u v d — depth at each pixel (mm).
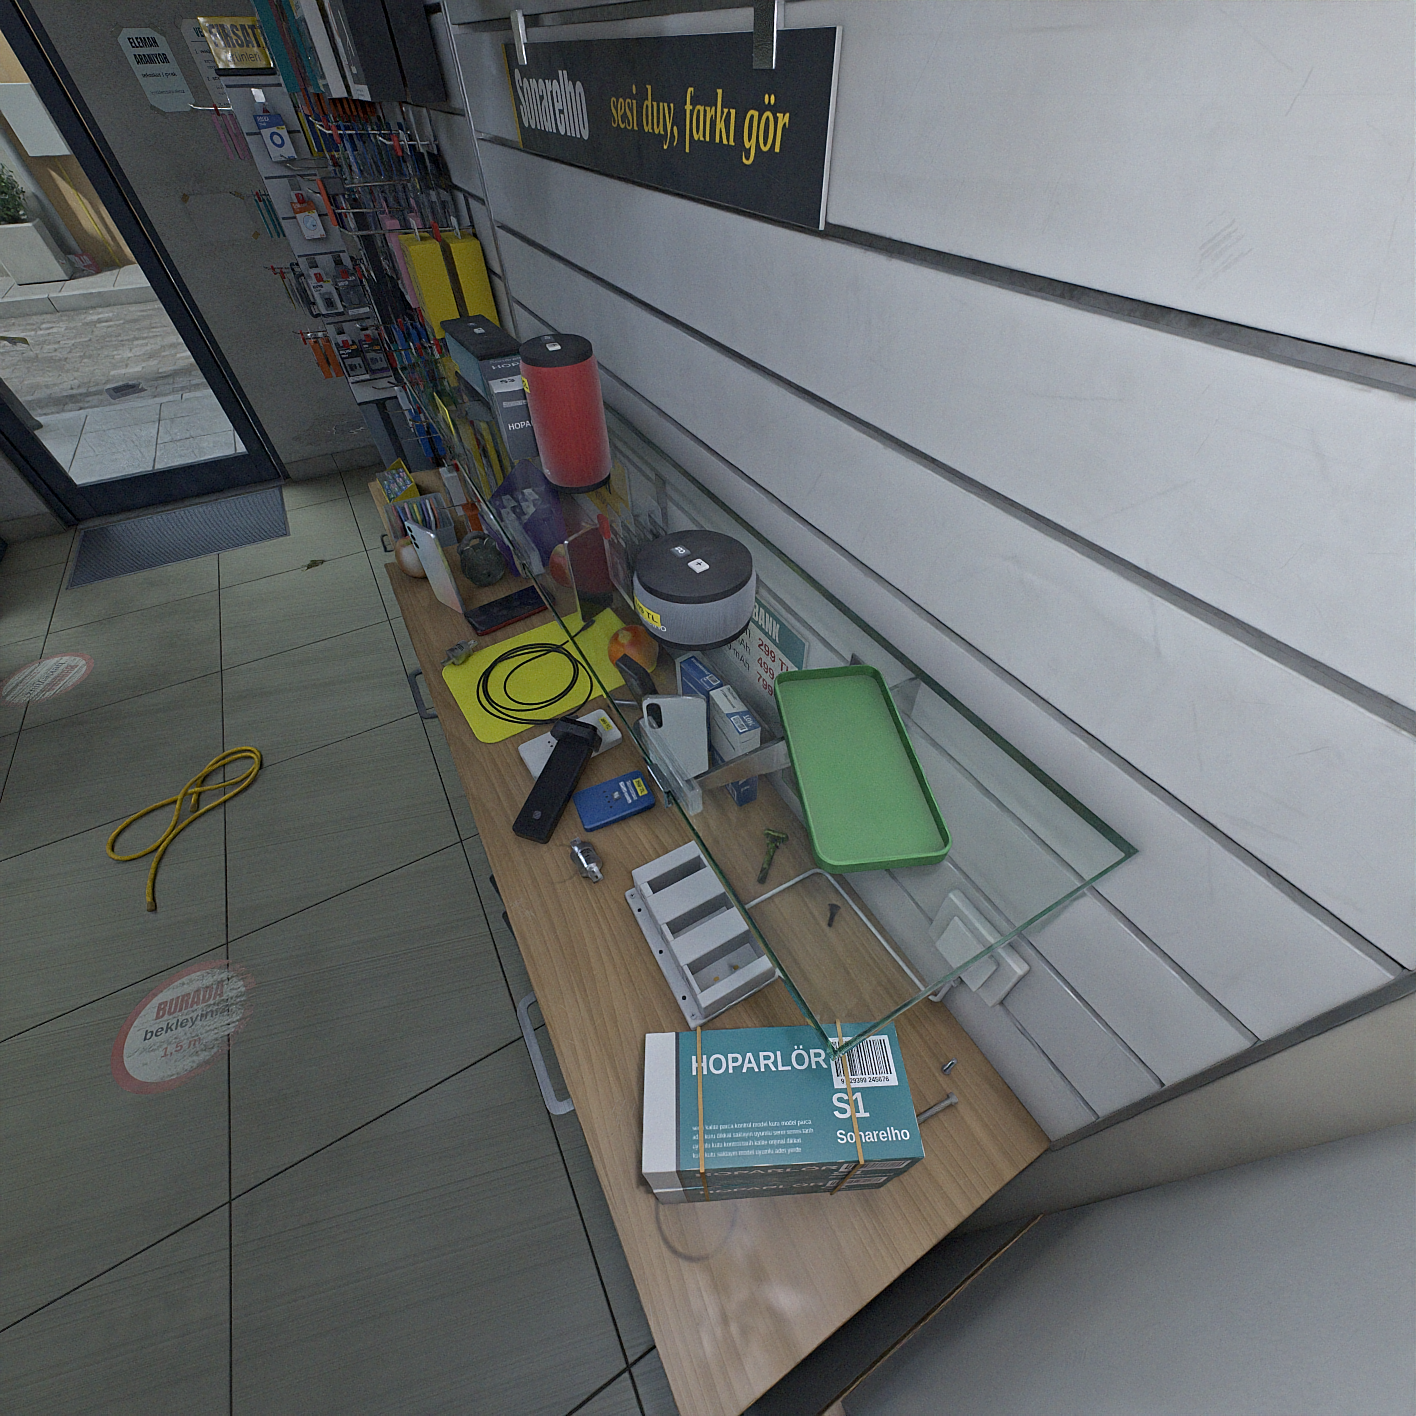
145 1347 1118
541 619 1099
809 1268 508
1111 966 415
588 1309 1133
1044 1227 591
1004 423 336
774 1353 476
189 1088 1392
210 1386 1084
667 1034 471
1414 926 260
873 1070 452
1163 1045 402
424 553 1054
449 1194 1250
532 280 928
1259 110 213
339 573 2775
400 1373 1086
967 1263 673
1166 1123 454
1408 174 191
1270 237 221
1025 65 268
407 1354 1101
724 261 500
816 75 355
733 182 449
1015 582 368
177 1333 1129
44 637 2500
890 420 407
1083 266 276
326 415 3274
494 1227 1214
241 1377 1090
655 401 709
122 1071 1418
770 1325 486
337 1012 1493
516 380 690
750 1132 428
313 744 2082
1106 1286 368
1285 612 257
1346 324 213
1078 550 329
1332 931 288
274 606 2615
